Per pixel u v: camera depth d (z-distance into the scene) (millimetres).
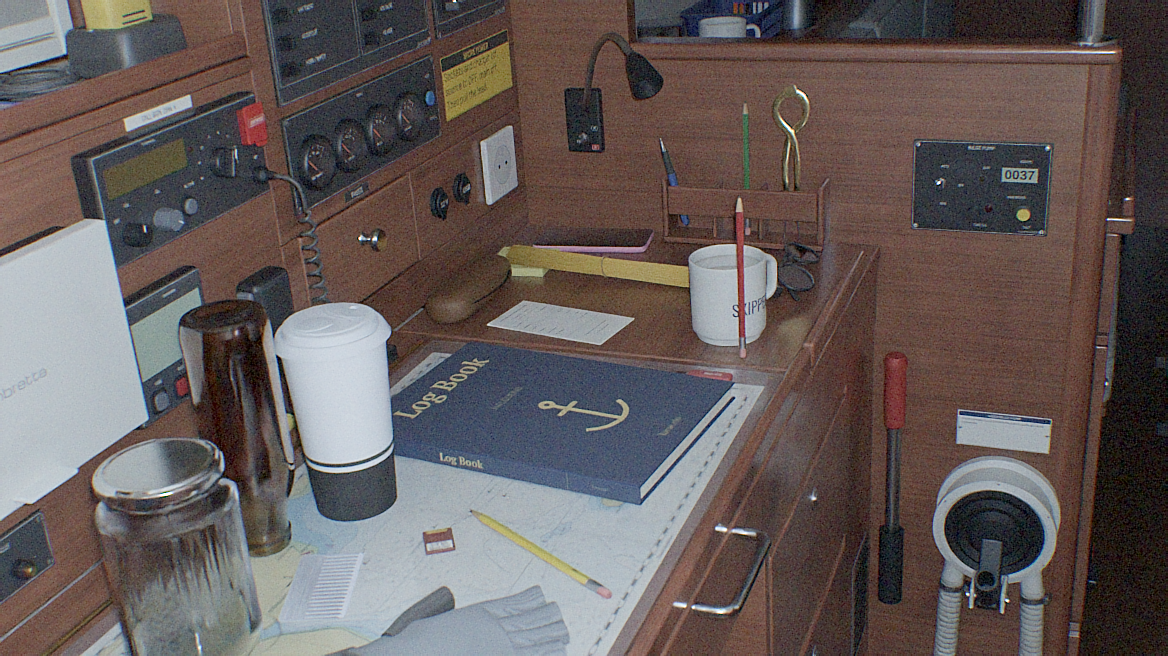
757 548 1027
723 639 1071
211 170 1125
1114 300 2363
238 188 1163
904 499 1764
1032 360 1622
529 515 1087
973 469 1692
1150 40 3795
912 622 1835
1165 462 2692
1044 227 1550
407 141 1469
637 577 992
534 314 1495
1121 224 1550
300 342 1023
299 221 1197
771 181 1658
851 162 1610
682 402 1214
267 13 1208
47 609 1007
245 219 1209
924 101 1548
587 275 1604
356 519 1087
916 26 3189
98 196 1003
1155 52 3802
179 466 867
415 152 1494
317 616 966
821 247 1619
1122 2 3783
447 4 1519
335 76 1322
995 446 1684
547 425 1189
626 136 1708
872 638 1870
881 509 1783
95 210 1007
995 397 1659
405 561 1034
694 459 1156
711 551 1000
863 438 1676
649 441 1147
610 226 1768
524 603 942
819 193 1592
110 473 865
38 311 921
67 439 958
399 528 1082
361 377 1038
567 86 1712
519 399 1243
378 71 1404
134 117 1059
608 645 916
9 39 1183
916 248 1622
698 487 1110
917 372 1686
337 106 1331
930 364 1675
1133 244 3865
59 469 947
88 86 1007
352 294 1394
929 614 1820
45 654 950
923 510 1760
